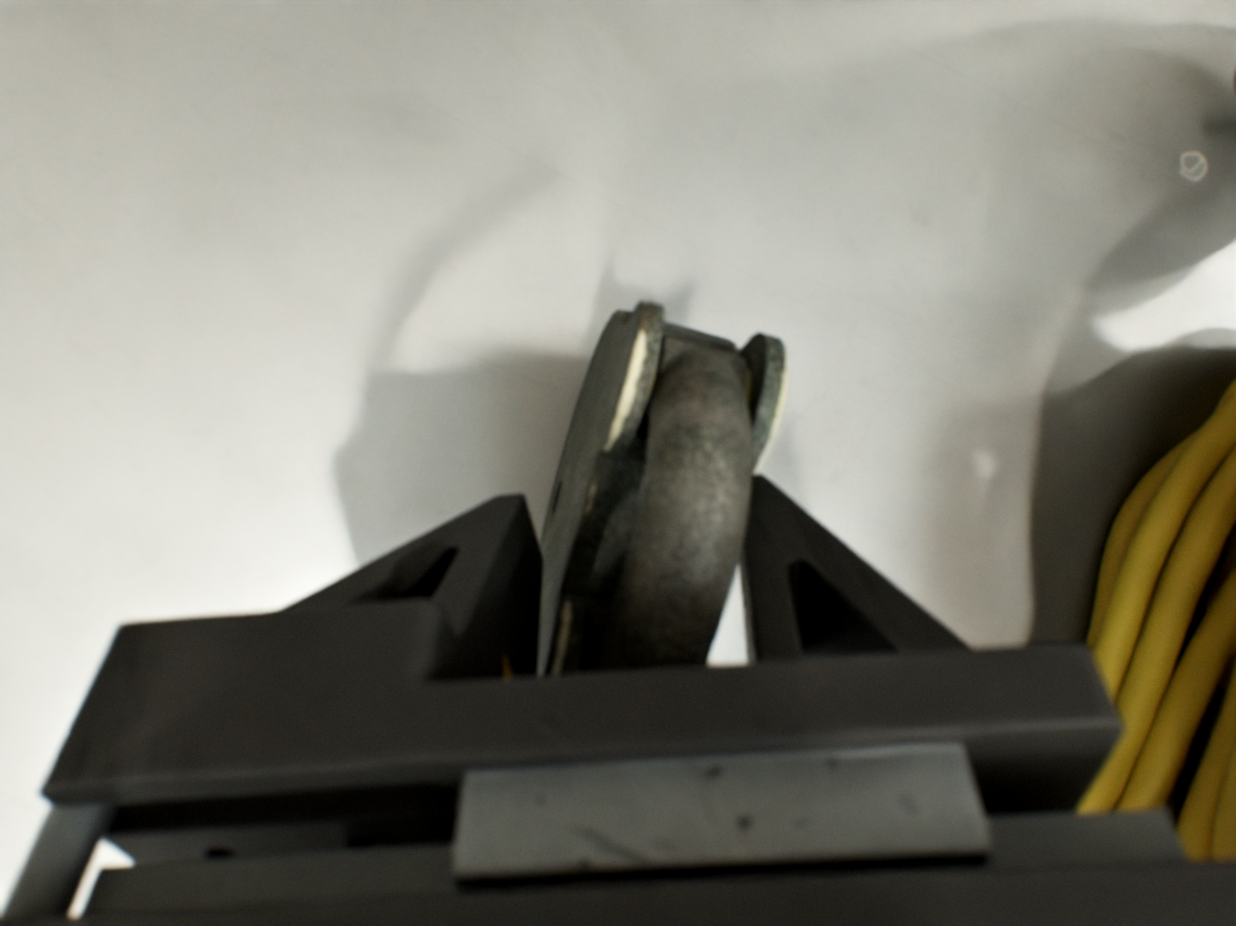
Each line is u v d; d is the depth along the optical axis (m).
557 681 0.074
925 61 0.213
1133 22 0.220
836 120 0.211
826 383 0.213
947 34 0.214
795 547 0.114
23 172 0.187
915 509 0.218
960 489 0.219
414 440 0.201
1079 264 0.221
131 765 0.074
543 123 0.201
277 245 0.195
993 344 0.219
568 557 0.132
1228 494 0.195
